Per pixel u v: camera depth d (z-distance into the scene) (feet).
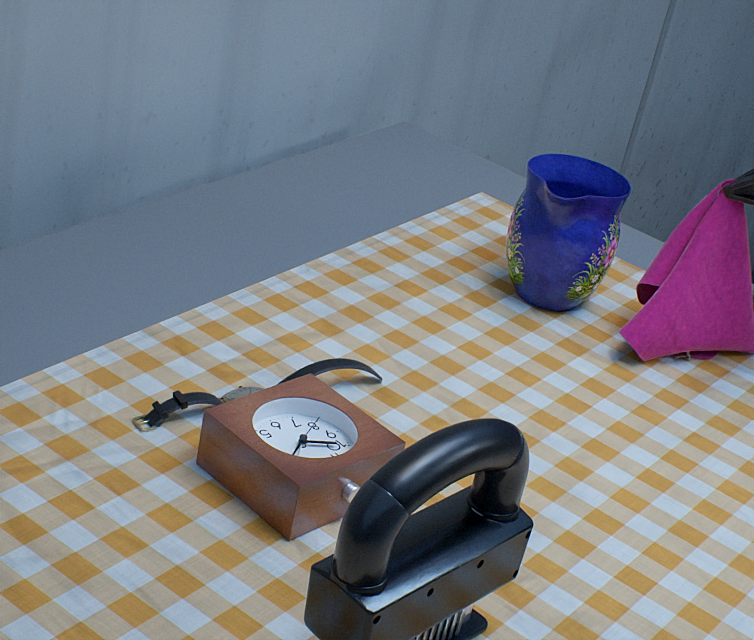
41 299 3.898
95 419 3.469
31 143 4.301
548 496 3.552
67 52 4.245
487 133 6.552
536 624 3.131
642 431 3.896
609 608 3.225
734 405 4.112
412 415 3.749
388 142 5.294
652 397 4.063
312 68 5.236
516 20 6.329
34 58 4.155
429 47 5.859
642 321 4.131
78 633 2.846
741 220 4.150
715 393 4.150
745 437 3.972
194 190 4.647
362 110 5.631
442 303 4.304
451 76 6.089
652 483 3.689
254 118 5.097
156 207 4.493
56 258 4.103
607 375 4.121
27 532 3.074
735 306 4.228
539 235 4.231
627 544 3.444
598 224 4.216
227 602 3.004
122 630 2.876
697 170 8.880
